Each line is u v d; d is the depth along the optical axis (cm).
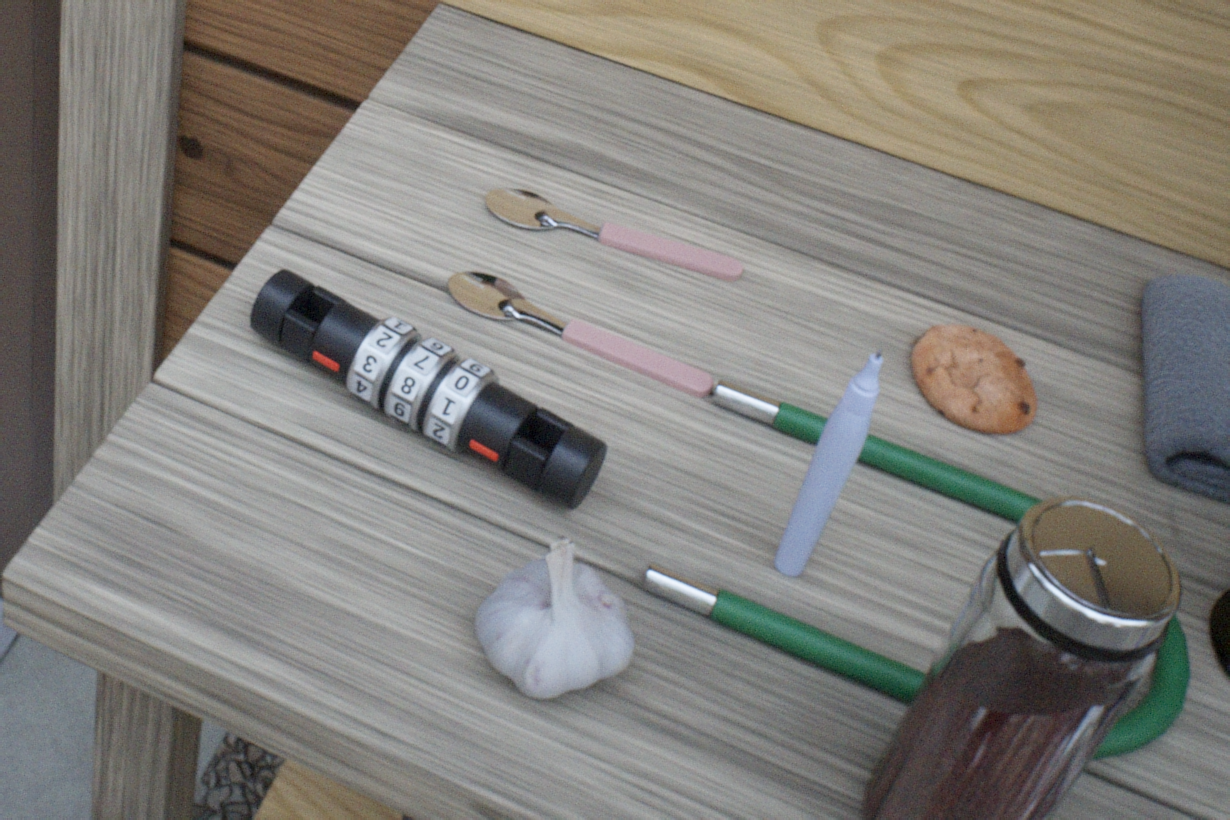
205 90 124.2
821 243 94.7
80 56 124.7
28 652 168.8
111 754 81.6
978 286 93.3
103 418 146.2
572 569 69.7
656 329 87.7
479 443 77.2
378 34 115.2
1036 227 98.1
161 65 121.9
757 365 86.5
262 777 161.2
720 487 79.7
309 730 68.4
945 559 77.9
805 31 99.7
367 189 93.9
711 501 79.0
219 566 73.0
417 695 69.1
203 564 73.0
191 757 84.3
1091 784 69.4
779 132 102.5
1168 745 71.3
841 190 98.7
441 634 71.6
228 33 120.5
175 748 80.5
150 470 76.7
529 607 68.1
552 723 68.8
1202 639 76.0
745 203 96.7
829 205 97.5
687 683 71.0
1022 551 56.6
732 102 104.4
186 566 72.8
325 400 81.2
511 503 77.6
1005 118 97.4
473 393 77.3
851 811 67.2
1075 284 94.4
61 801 156.9
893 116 100.3
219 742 163.5
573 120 101.1
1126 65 92.9
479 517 77.2
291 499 76.3
